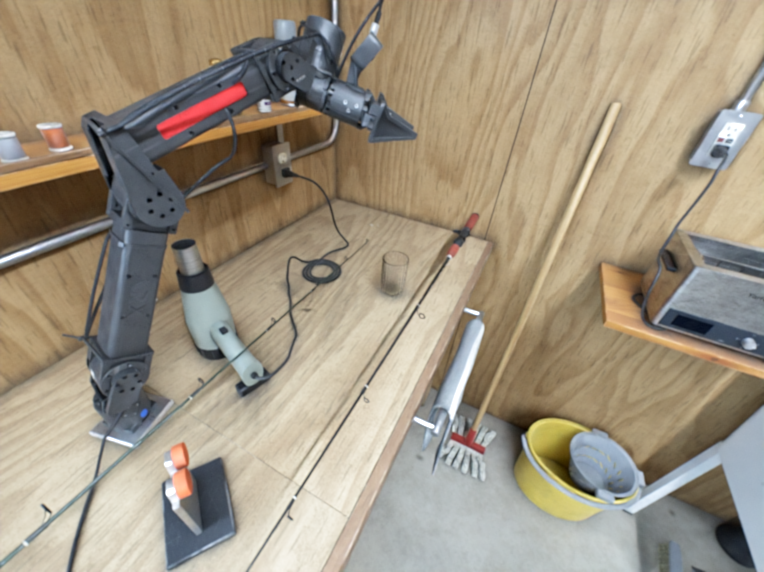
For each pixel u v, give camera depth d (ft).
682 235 2.481
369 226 3.697
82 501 1.436
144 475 1.537
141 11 1.811
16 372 1.842
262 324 2.374
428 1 2.760
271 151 2.846
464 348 2.531
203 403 1.851
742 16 2.050
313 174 3.715
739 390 3.251
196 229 2.593
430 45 2.923
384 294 2.741
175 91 1.064
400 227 3.727
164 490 1.457
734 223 2.601
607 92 2.543
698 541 3.966
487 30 2.682
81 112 1.726
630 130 2.599
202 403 1.850
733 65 2.174
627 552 3.838
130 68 1.855
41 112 1.590
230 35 2.314
